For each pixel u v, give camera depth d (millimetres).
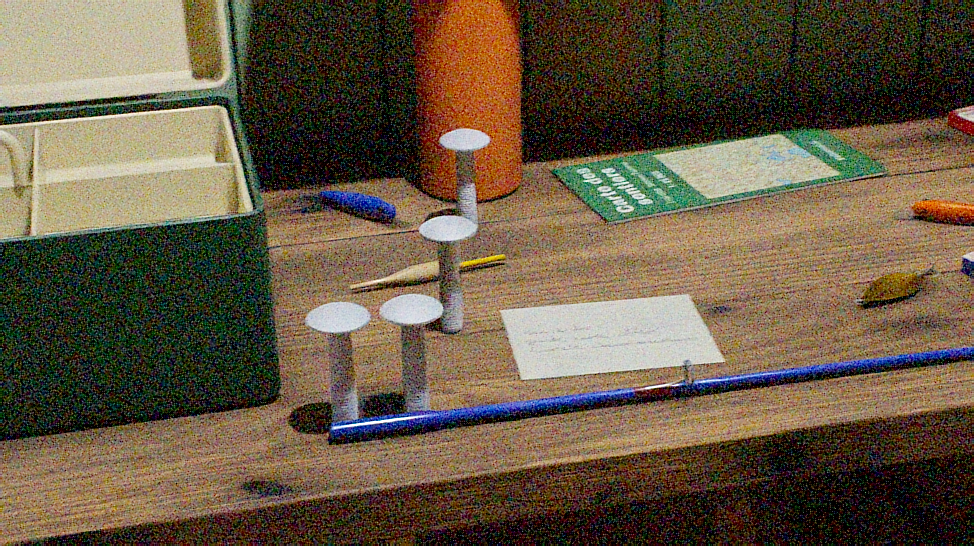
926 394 952
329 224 1182
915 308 1047
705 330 1025
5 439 930
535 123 1330
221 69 1110
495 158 1196
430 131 1194
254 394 950
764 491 1384
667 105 1350
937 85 1399
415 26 1173
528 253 1131
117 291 905
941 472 1315
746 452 922
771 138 1302
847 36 1361
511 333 1027
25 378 914
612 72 1326
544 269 1109
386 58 1280
